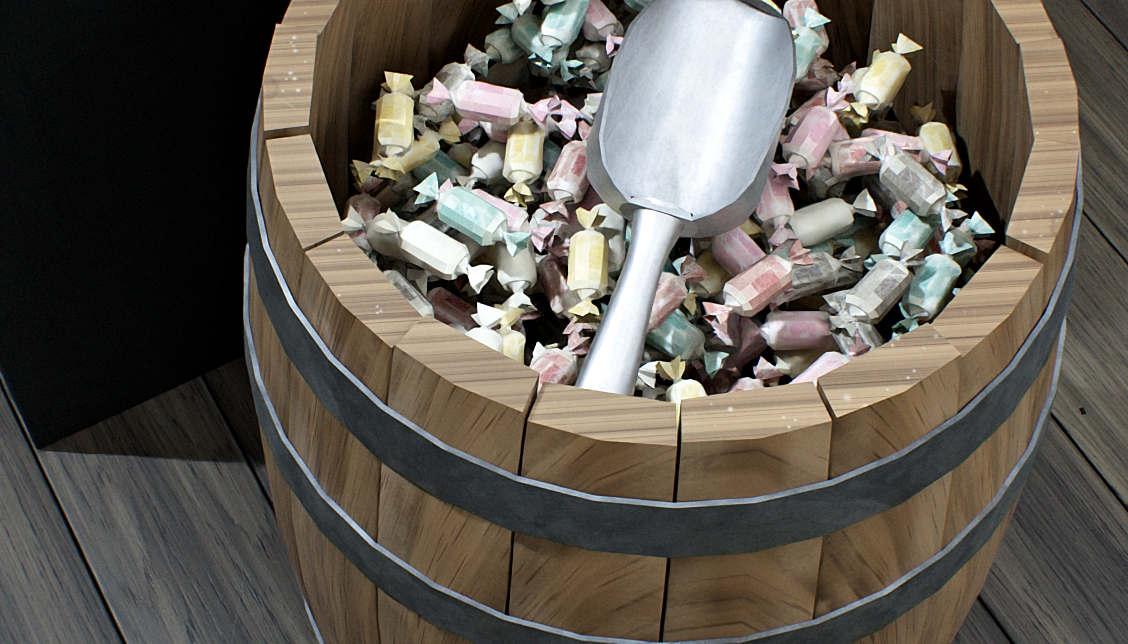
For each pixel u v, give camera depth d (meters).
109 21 1.052
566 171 0.867
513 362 0.727
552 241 0.886
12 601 1.282
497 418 0.725
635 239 0.805
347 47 0.899
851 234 0.888
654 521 0.744
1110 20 1.551
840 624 0.829
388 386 0.755
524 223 0.858
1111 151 1.482
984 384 0.764
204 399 1.365
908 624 0.880
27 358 1.252
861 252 0.933
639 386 0.863
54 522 1.313
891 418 0.731
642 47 0.858
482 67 0.913
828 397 0.721
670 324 0.841
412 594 0.845
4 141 1.083
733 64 0.872
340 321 0.754
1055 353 0.850
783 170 0.854
